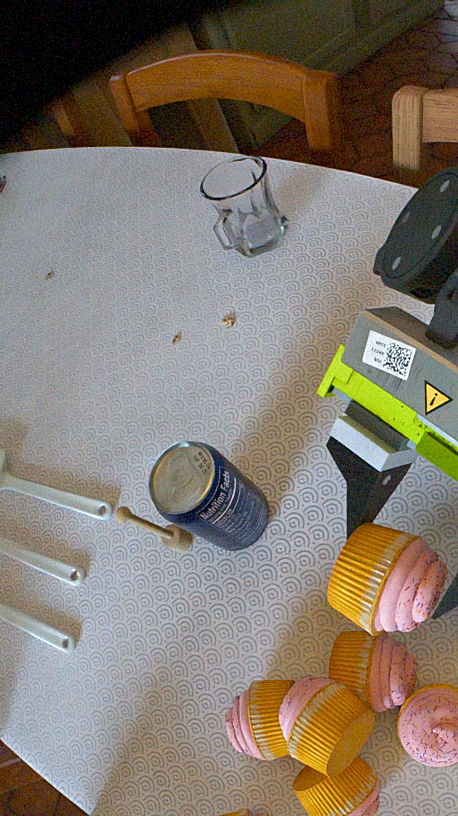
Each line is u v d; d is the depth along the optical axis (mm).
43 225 508
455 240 185
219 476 367
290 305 494
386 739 470
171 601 477
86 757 466
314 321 493
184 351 491
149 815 463
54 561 471
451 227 182
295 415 487
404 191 503
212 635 475
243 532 439
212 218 503
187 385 489
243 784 467
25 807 1218
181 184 508
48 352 494
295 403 487
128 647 474
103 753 467
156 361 491
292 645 475
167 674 473
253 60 414
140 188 509
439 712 419
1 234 509
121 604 476
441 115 443
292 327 492
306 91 434
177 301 495
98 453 485
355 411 307
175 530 454
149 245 501
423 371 204
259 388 488
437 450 274
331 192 504
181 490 363
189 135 1175
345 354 216
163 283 497
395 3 1189
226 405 487
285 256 498
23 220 510
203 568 478
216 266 498
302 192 504
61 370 492
